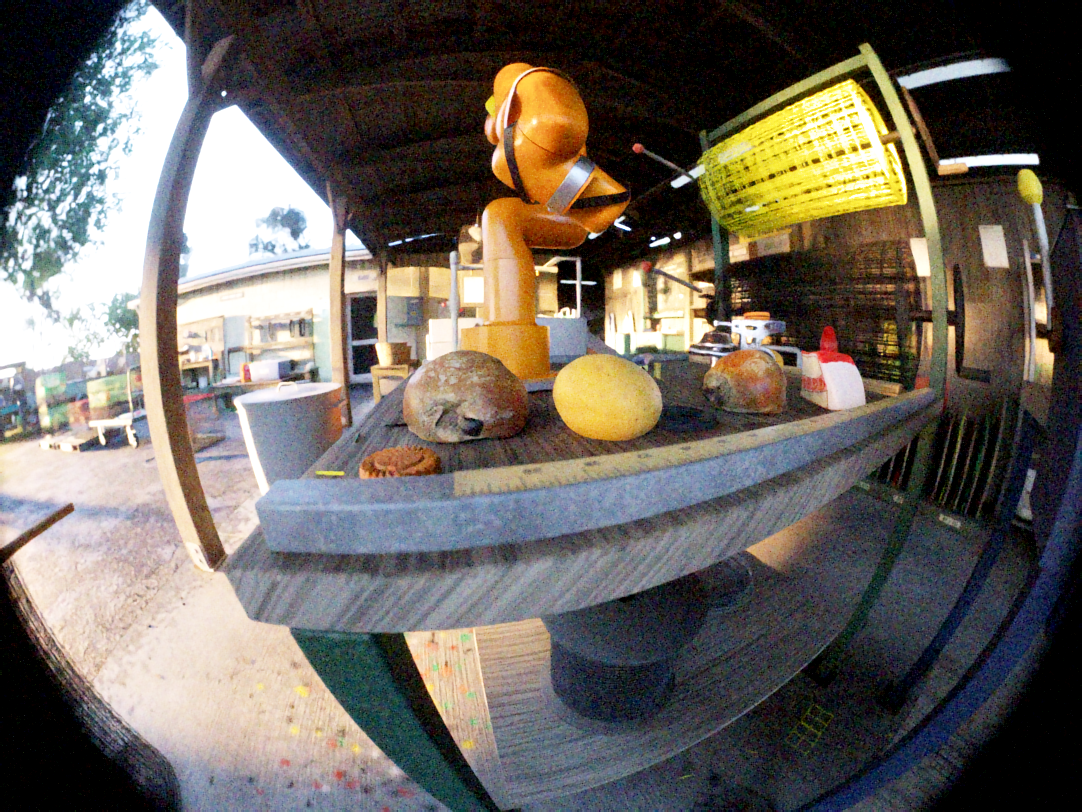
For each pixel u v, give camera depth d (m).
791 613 0.561
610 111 2.877
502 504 0.110
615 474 0.123
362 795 0.254
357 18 0.918
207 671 0.373
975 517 0.564
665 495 0.130
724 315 0.946
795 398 0.375
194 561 0.757
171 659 0.314
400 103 2.067
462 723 0.523
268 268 5.125
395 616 0.093
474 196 4.936
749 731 0.401
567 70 2.087
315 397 1.118
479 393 0.222
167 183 0.502
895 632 0.449
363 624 0.090
